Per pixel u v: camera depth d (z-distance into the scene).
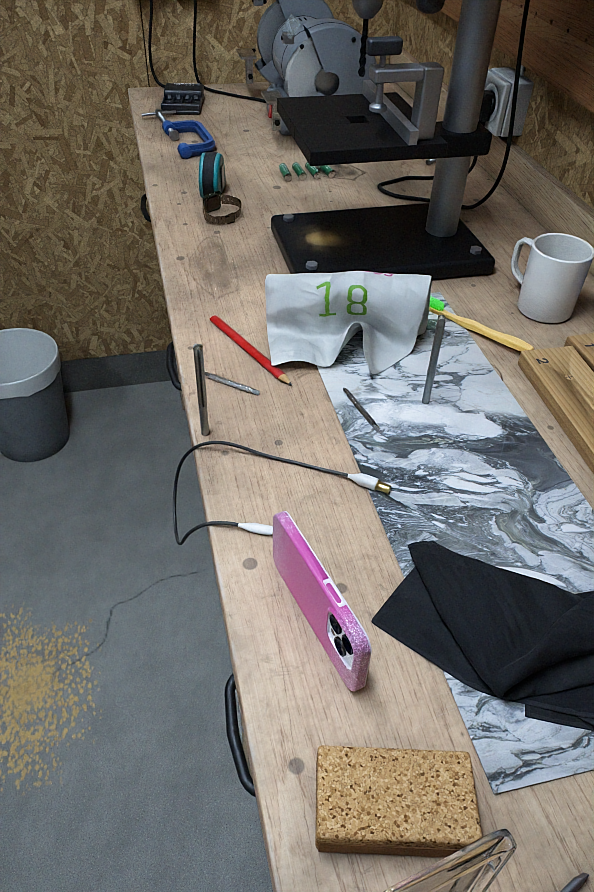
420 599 0.633
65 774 1.389
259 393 0.841
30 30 1.556
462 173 1.016
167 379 2.285
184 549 1.797
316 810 0.490
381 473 0.748
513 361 0.902
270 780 0.519
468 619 0.593
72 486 1.943
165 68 1.669
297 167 1.290
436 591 0.620
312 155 0.869
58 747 1.427
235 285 1.016
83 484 1.949
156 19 1.597
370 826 0.472
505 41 1.190
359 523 0.700
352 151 0.877
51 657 1.569
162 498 1.920
